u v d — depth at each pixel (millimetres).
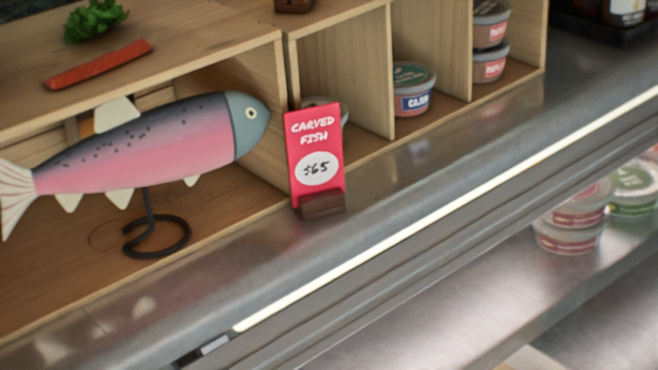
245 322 1033
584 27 1371
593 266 1330
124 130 909
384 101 1117
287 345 928
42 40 961
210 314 905
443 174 1084
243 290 928
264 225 1013
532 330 1249
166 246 976
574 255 1355
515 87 1259
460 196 1101
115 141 906
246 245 983
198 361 896
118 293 927
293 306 958
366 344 1220
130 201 1056
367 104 1145
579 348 1421
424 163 1103
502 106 1214
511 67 1292
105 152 905
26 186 892
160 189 1075
